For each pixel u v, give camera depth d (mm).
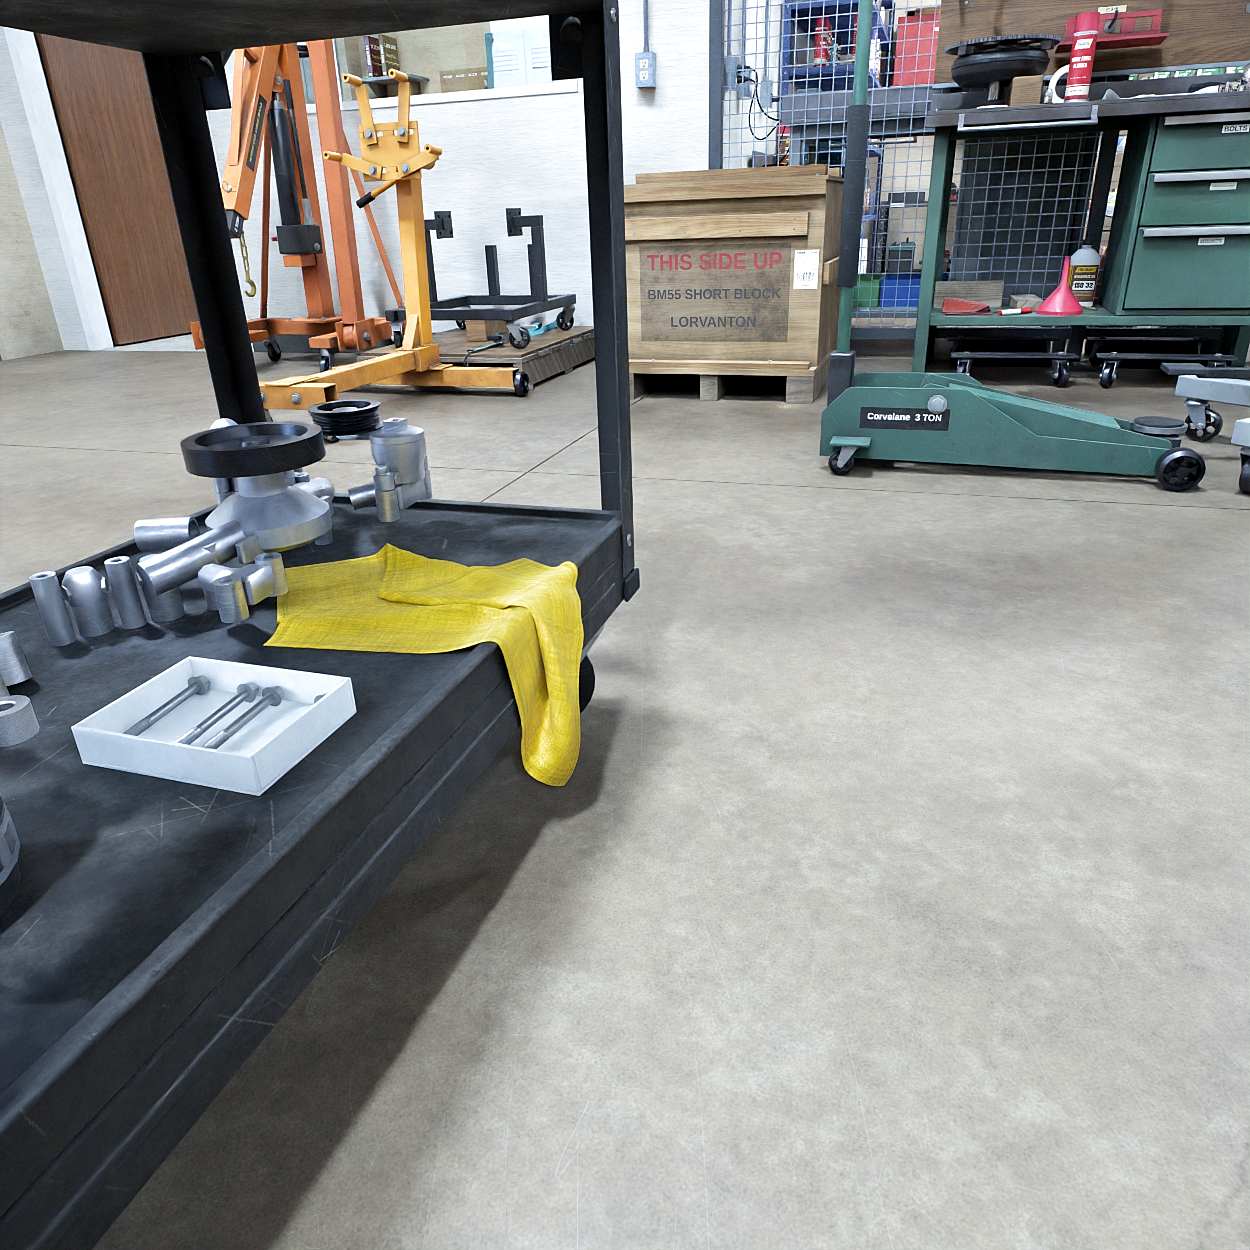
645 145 3764
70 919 498
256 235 4480
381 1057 710
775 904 850
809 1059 695
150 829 571
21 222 4828
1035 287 3604
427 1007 754
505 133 3917
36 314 4961
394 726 653
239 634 840
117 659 800
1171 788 994
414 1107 669
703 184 2861
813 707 1182
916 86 3408
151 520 922
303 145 3832
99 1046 417
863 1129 641
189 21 874
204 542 873
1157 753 1057
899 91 3472
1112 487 2022
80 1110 411
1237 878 860
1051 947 790
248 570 811
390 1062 706
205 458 872
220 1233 590
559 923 838
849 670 1272
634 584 1123
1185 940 791
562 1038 720
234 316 1164
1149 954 778
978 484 2080
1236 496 1931
